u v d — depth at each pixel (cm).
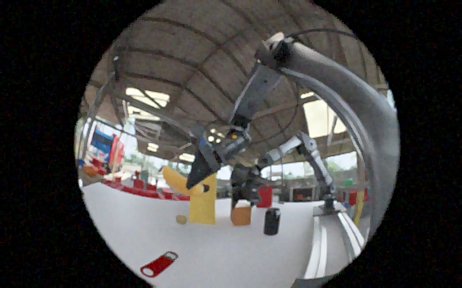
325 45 63.0
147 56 86.1
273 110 164.3
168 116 165.0
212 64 167.4
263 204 73.4
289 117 248.1
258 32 94.1
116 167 331.1
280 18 54.7
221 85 214.0
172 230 24.1
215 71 182.6
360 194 43.1
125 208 19.6
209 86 219.7
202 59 155.2
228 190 628.8
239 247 21.6
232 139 28.0
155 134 387.9
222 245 22.3
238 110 27.3
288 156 425.2
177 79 191.5
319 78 5.0
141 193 84.3
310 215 40.0
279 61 9.9
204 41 110.2
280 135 322.6
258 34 98.0
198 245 19.9
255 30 91.6
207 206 41.7
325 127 231.9
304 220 35.9
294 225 33.4
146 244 9.6
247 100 24.3
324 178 35.1
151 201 45.6
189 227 30.9
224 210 64.5
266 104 226.9
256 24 72.7
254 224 41.2
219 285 5.0
